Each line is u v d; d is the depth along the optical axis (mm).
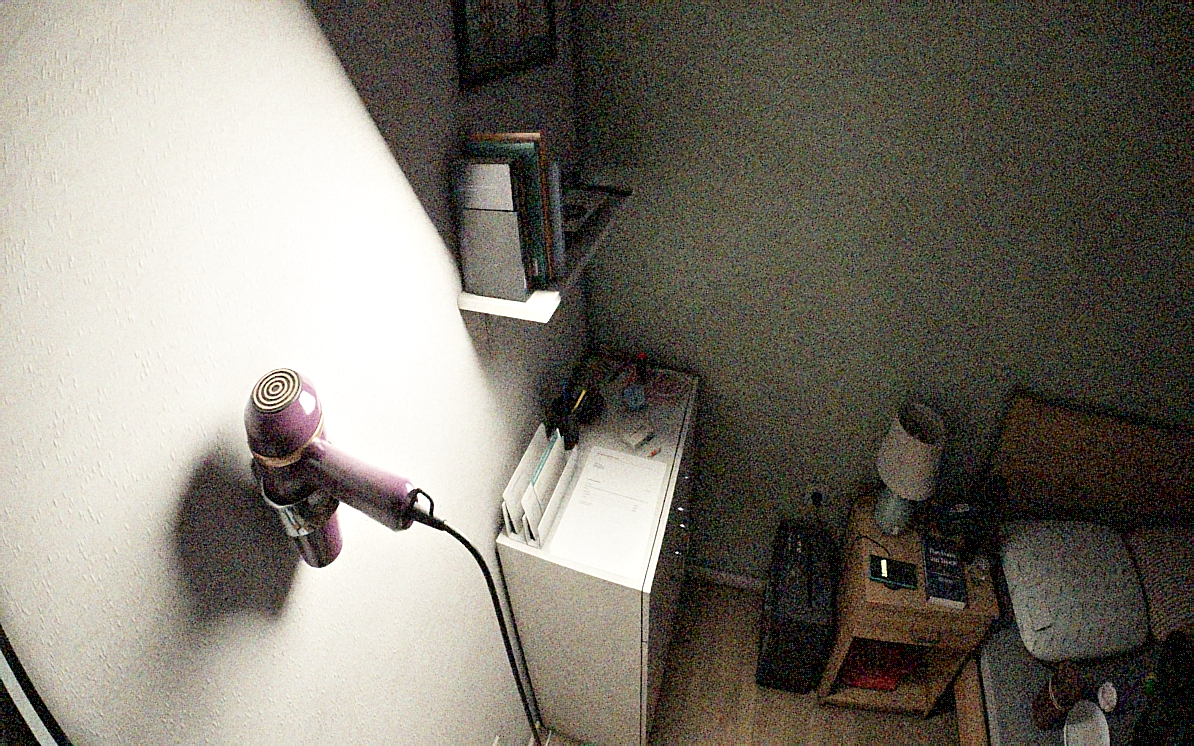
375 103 585
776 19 1026
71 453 224
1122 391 994
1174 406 896
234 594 419
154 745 275
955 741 1235
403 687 746
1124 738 624
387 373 678
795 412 1445
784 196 1197
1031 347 1090
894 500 1240
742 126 1160
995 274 1063
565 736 1437
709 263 1343
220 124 366
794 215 1208
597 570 989
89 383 247
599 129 1284
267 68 410
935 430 1191
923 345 1218
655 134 1242
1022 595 1011
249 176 413
